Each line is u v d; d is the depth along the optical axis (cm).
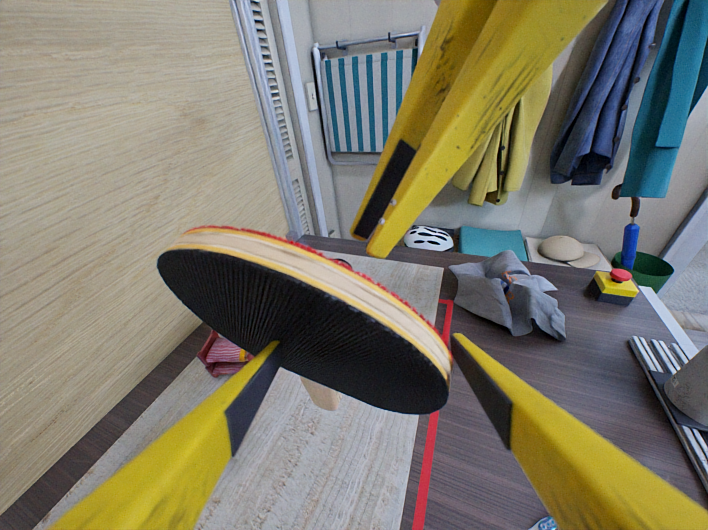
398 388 12.2
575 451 5.2
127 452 49.7
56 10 41.6
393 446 46.8
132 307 58.3
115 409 56.9
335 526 39.0
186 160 65.1
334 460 45.8
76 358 50.2
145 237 58.8
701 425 42.9
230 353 56.6
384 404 16.5
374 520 39.2
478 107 8.8
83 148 47.1
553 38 8.1
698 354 43.0
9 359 42.2
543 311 61.3
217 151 73.0
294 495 42.4
